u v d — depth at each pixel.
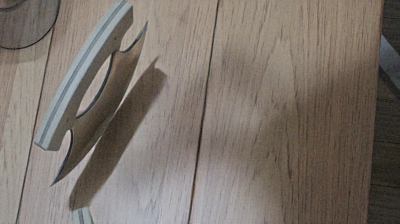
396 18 1.812
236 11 1.009
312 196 0.938
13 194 0.969
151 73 0.996
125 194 0.957
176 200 0.950
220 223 0.938
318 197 0.937
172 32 1.009
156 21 1.015
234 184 0.949
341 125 0.958
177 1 1.020
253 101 0.975
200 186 0.952
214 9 1.013
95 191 0.961
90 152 0.975
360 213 0.928
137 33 1.013
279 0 1.009
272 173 0.949
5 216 0.962
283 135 0.961
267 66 0.986
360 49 0.982
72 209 0.958
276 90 0.977
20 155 0.982
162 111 0.982
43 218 0.958
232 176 0.952
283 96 0.974
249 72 0.986
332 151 0.950
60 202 0.961
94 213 0.954
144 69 0.999
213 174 0.955
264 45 0.994
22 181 0.973
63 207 0.959
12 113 0.998
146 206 0.951
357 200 0.932
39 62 1.013
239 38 0.999
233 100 0.978
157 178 0.959
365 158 0.945
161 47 1.005
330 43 0.987
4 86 1.008
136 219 0.948
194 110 0.979
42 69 1.010
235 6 1.011
